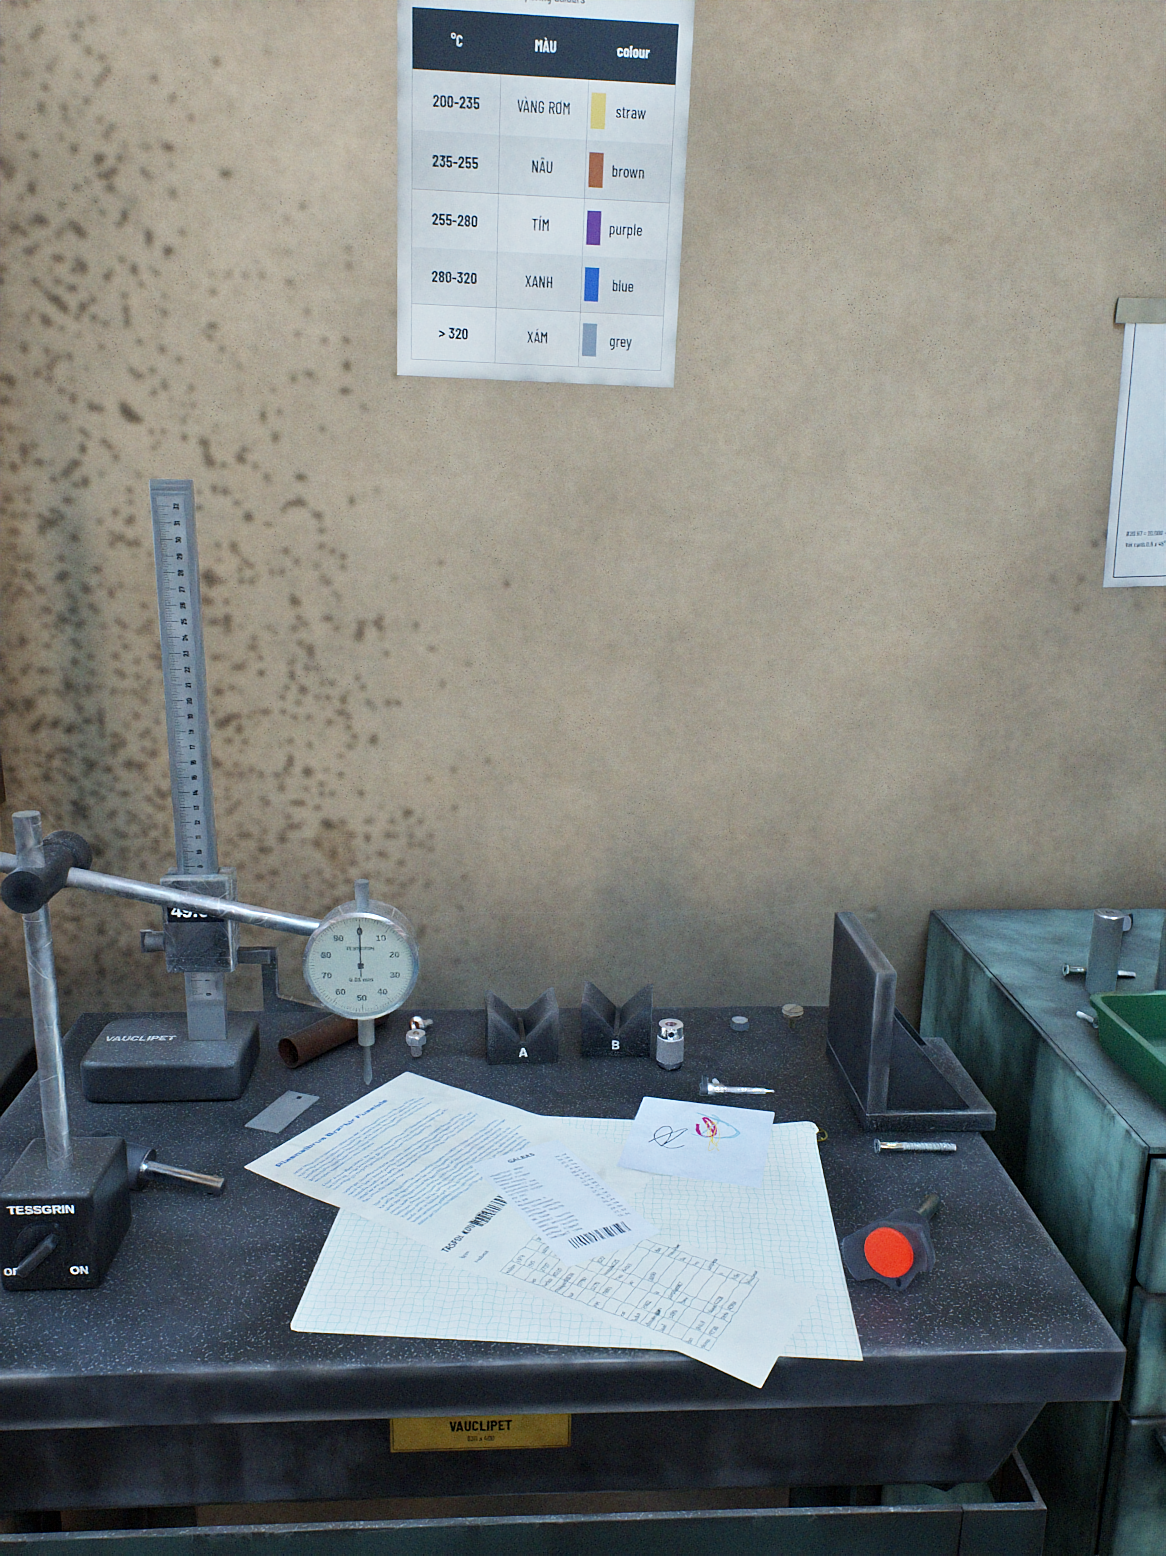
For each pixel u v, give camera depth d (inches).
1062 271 38.19
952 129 37.04
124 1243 27.24
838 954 34.75
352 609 39.61
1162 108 37.20
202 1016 33.78
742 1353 24.10
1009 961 38.06
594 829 41.84
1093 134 37.28
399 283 37.21
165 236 36.66
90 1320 24.84
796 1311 25.30
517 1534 25.79
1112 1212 29.33
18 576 38.84
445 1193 29.04
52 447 37.95
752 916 42.91
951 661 41.04
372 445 38.41
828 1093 34.06
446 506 38.97
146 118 35.87
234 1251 27.01
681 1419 25.29
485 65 35.89
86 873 25.47
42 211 36.33
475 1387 23.92
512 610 39.88
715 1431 25.40
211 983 33.55
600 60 36.01
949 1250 27.41
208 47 35.51
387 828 41.46
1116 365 38.97
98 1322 24.79
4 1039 39.98
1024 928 40.76
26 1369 23.52
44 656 39.49
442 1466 25.27
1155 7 36.52
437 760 40.98
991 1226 28.29
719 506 39.41
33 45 35.28
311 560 39.17
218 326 37.34
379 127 36.23
